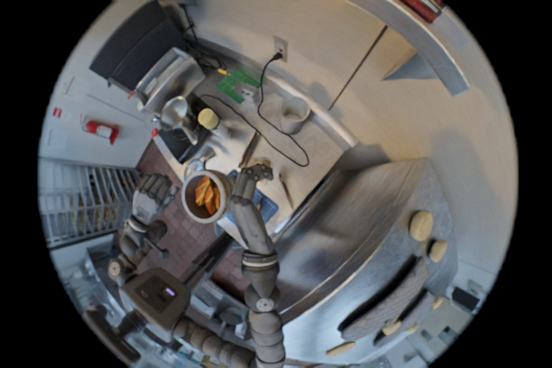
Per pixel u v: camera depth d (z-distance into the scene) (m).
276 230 1.331
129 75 0.403
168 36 0.421
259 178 0.200
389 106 0.290
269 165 0.641
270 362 0.105
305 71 0.434
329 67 0.342
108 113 0.611
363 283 0.191
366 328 0.157
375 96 0.305
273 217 0.633
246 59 0.564
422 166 0.203
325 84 0.426
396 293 0.167
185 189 0.441
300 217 0.737
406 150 0.347
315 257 0.340
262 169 0.228
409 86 0.189
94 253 0.832
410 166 0.245
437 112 0.163
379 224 0.234
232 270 1.482
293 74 0.496
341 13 0.149
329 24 0.198
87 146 0.503
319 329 0.186
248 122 0.642
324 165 0.641
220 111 0.654
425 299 0.158
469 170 0.134
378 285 0.190
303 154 0.643
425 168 0.198
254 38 0.403
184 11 0.298
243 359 0.129
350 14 0.139
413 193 0.197
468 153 0.122
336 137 0.607
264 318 0.143
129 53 0.288
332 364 1.088
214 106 0.655
